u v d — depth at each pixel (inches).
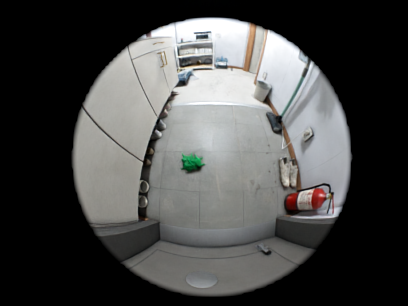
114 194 10.47
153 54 12.60
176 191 24.84
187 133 32.19
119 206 10.97
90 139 5.35
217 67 65.09
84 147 4.15
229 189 25.27
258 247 14.44
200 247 17.98
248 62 53.85
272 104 37.47
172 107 38.22
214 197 24.44
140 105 17.51
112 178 10.68
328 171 11.15
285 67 18.28
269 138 31.99
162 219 21.37
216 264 10.37
